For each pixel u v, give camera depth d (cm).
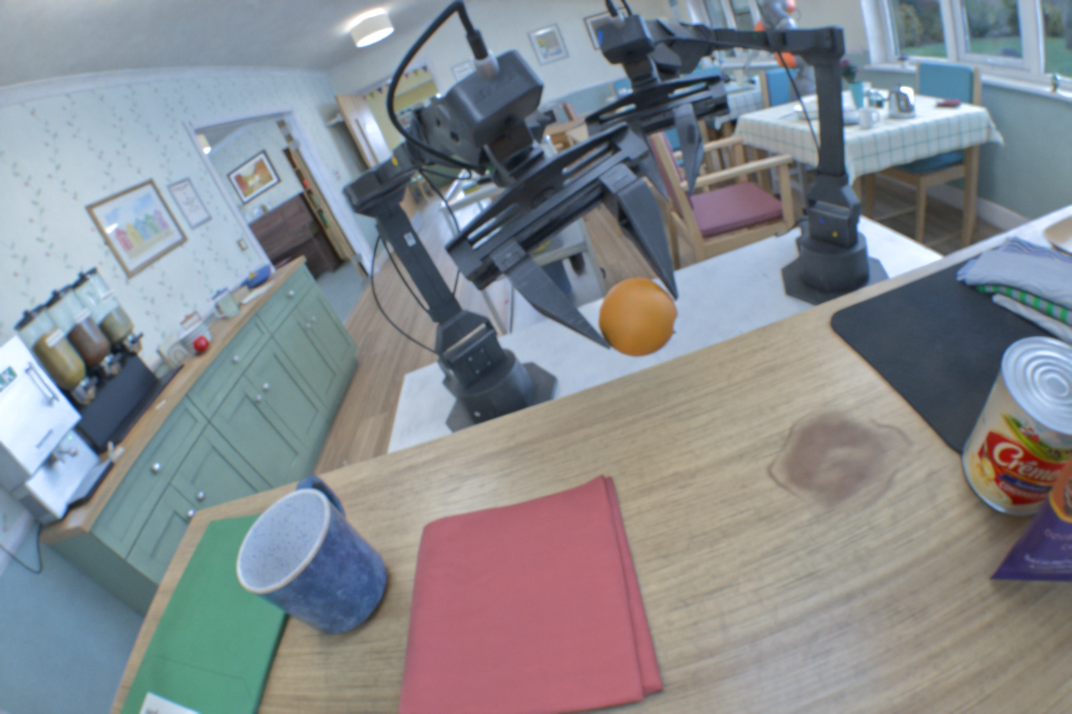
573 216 30.4
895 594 20.0
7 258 100.9
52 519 91.3
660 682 21.9
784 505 28.3
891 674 16.7
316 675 28.9
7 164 98.8
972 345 29.9
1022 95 116.0
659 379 43.9
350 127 447.5
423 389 94.1
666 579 27.6
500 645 27.2
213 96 257.6
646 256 28.8
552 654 25.5
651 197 26.2
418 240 65.4
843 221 62.9
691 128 37.7
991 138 123.6
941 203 203.6
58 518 90.8
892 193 232.7
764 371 39.2
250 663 30.3
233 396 173.0
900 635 18.1
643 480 35.0
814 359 37.8
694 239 172.0
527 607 29.0
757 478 31.0
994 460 19.3
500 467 42.1
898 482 25.4
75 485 101.2
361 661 29.2
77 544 93.2
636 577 28.5
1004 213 158.3
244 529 46.5
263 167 541.3
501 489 39.8
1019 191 143.2
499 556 33.4
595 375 77.0
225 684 28.8
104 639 101.1
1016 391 17.1
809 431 32.1
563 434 42.7
